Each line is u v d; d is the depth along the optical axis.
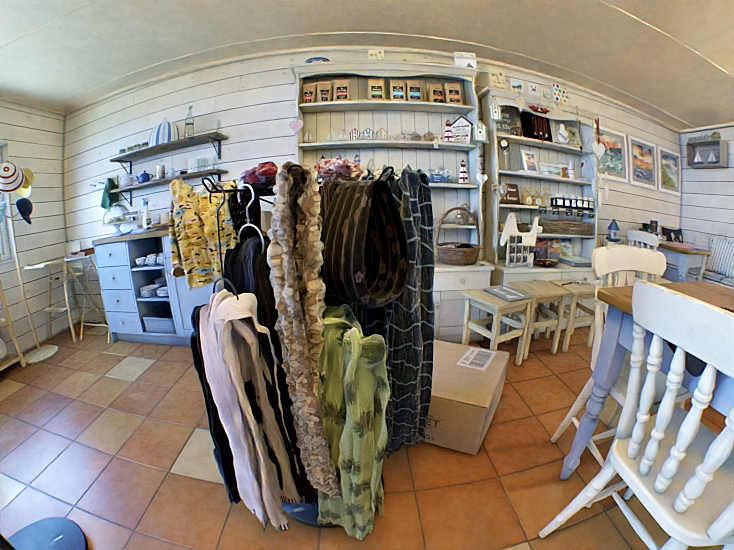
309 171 0.492
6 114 1.251
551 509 0.749
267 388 0.662
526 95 1.905
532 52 1.733
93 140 2.043
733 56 0.804
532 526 0.702
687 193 2.264
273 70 2.052
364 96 2.128
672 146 2.228
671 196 2.374
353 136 2.119
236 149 2.198
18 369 1.339
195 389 1.586
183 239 0.613
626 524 0.572
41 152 1.725
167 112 2.067
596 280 0.894
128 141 2.093
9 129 1.314
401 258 0.682
